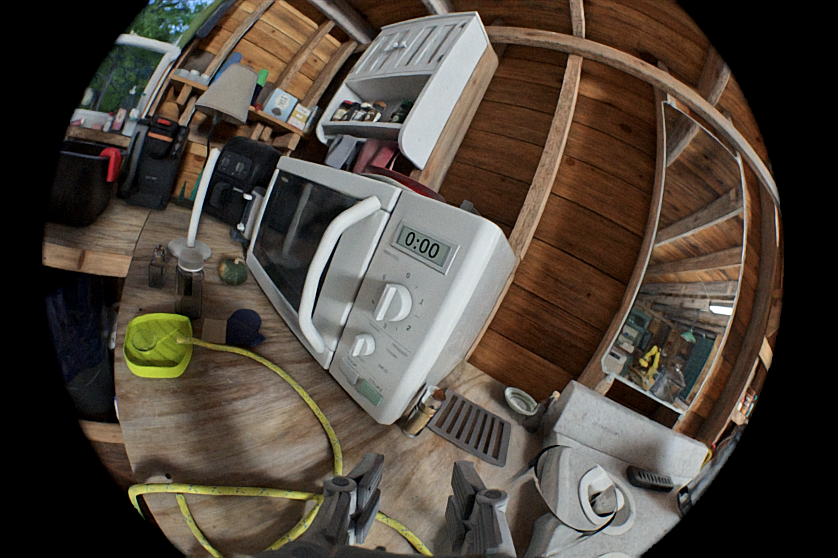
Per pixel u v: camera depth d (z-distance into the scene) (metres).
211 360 0.210
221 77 0.408
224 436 0.132
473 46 0.560
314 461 0.169
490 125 0.749
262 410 0.197
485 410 0.380
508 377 0.650
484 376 0.532
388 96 0.767
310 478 0.145
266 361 0.268
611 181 0.528
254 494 0.091
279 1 0.493
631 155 0.481
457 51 0.524
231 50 0.534
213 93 0.407
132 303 0.157
